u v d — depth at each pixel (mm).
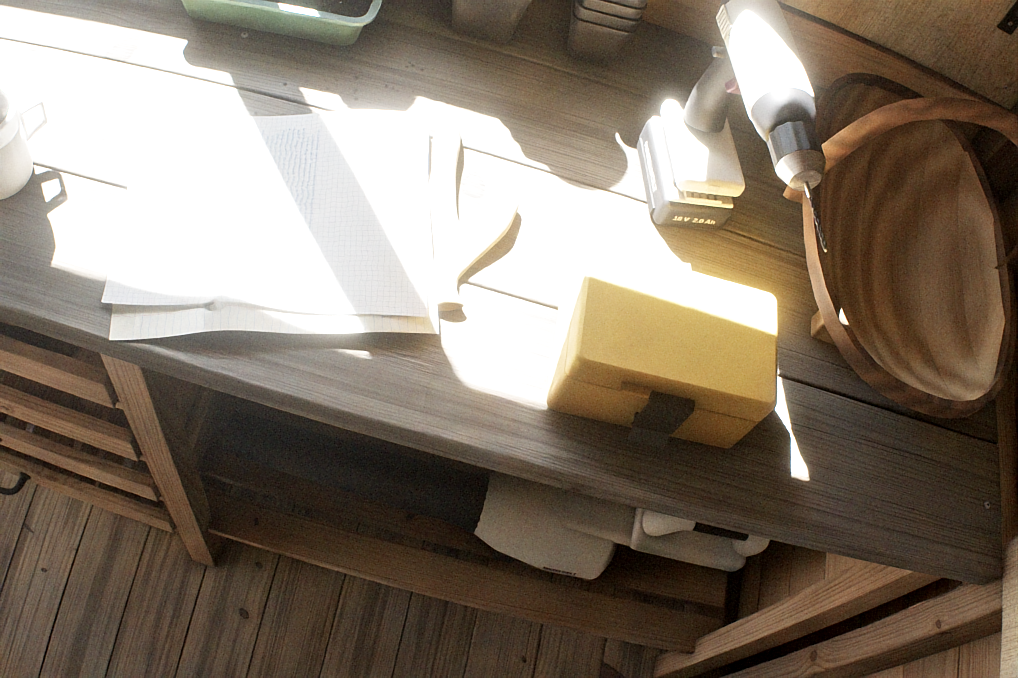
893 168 910
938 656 950
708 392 674
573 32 903
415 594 1522
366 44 882
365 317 722
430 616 1510
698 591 1448
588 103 912
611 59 936
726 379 681
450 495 1280
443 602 1527
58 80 776
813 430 788
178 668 1357
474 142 850
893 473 788
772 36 673
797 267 875
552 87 911
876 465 787
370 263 746
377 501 1301
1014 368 972
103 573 1396
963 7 869
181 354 681
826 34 955
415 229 767
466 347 745
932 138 908
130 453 981
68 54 794
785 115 645
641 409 710
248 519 1331
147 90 794
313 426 1428
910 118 693
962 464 813
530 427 724
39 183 719
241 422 1259
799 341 831
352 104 839
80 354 1032
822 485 763
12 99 649
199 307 693
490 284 779
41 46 795
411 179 786
